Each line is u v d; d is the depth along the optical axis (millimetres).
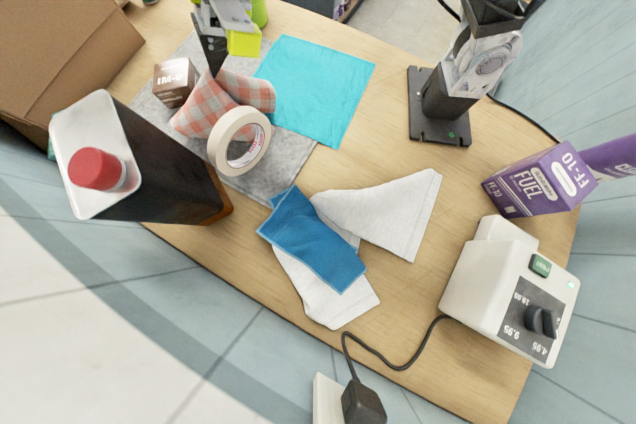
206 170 286
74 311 120
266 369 179
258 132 297
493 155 340
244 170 317
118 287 167
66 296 126
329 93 354
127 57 374
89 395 85
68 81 308
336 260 290
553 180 224
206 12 160
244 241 318
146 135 170
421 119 341
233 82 252
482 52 212
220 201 279
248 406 133
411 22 1466
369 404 150
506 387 278
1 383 69
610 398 210
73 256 165
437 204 326
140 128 166
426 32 1449
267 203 324
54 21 251
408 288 305
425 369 285
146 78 372
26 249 137
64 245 170
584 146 402
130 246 244
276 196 321
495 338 205
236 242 318
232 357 170
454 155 340
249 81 264
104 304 142
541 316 192
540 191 244
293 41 380
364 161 338
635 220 265
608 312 251
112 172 126
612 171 236
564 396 251
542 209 252
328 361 253
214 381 137
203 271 304
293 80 360
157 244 298
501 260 227
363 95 360
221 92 246
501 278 216
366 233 306
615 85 377
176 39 388
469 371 283
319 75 361
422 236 315
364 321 298
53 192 242
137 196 144
